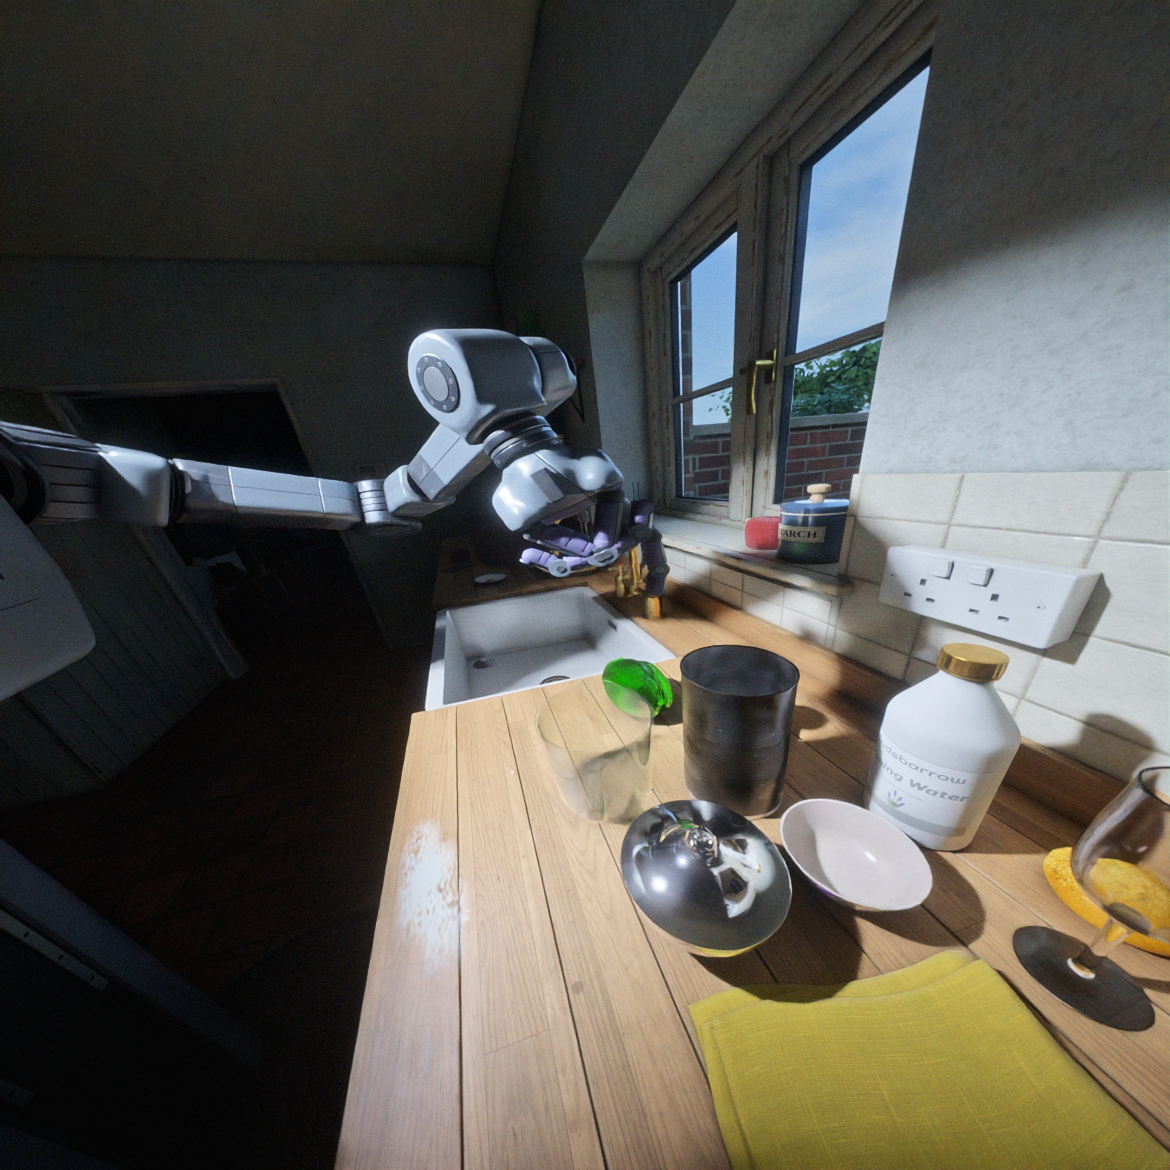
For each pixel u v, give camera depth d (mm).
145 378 1842
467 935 318
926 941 287
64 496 392
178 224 1506
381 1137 223
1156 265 262
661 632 842
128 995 476
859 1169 198
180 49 928
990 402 357
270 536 5427
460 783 477
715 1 505
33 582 317
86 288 1683
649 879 293
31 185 1267
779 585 661
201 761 1730
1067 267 297
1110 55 258
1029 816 372
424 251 1832
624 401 1226
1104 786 337
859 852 345
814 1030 246
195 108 1069
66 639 329
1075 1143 198
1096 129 270
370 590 2502
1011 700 394
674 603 1004
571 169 975
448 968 298
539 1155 213
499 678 1105
